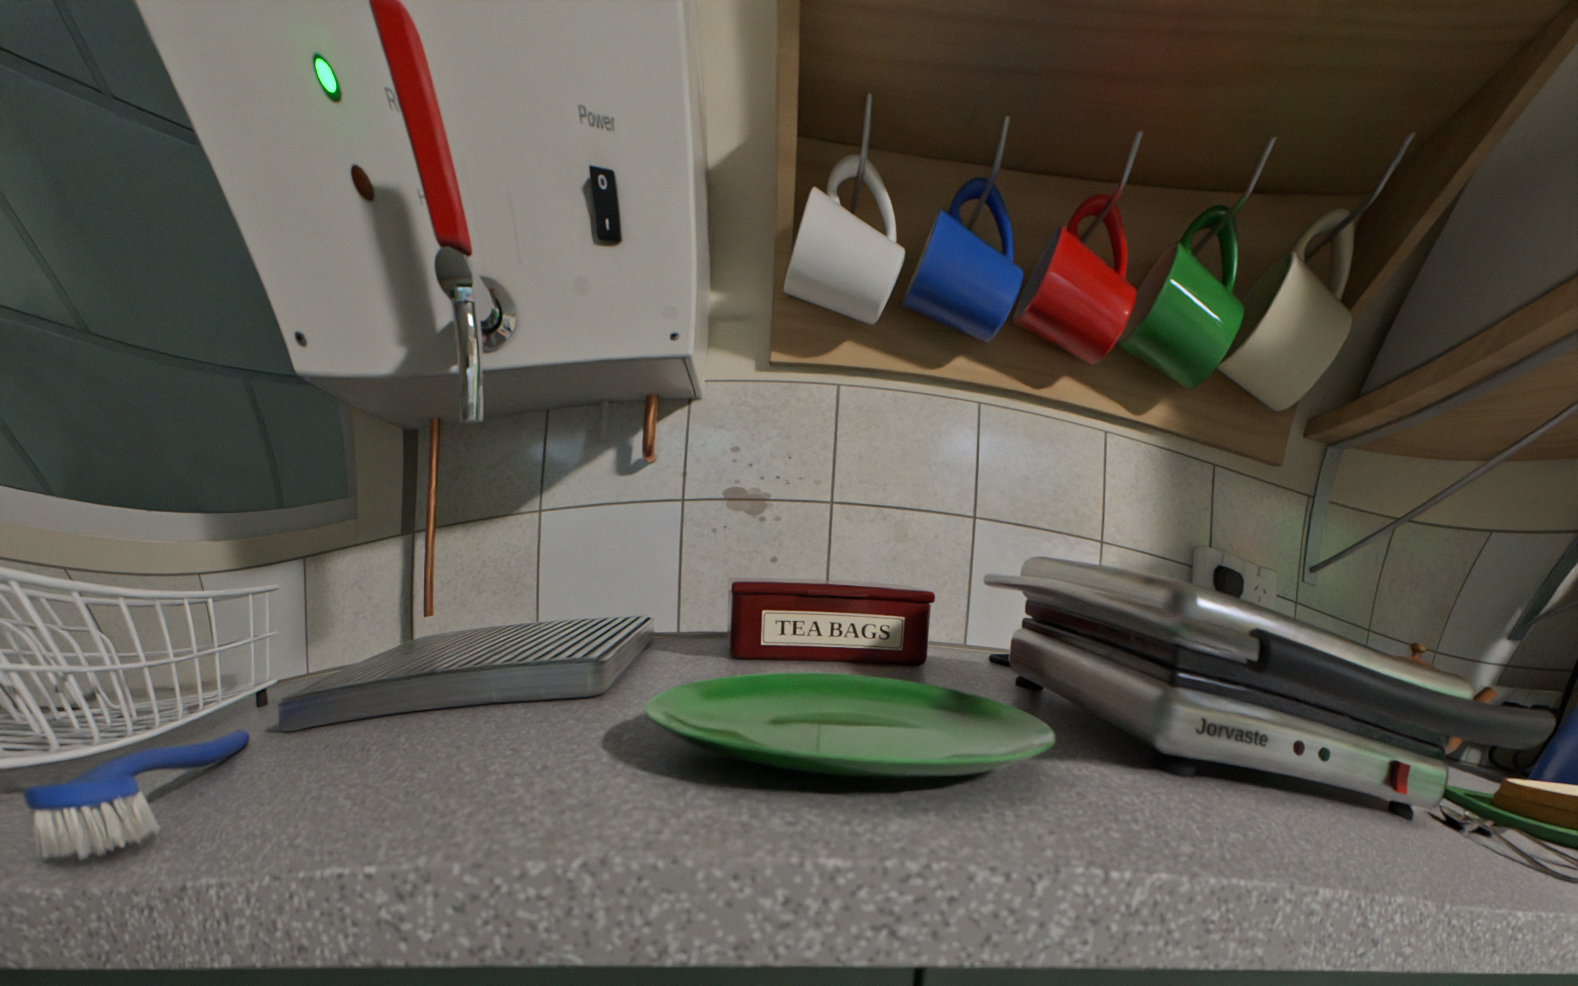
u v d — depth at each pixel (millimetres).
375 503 635
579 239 402
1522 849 420
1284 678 300
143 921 237
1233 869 280
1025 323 540
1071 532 728
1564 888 338
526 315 422
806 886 260
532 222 396
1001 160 506
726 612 764
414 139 345
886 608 616
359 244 396
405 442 603
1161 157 504
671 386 561
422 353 427
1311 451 656
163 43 367
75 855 260
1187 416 626
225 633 677
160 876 239
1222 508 699
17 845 269
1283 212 543
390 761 359
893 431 661
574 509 683
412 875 244
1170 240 543
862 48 438
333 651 721
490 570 706
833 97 466
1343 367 615
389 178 384
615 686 516
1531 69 466
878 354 595
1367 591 746
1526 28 463
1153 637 374
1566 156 492
